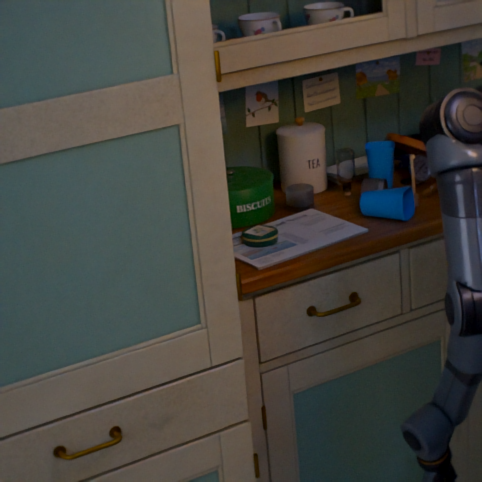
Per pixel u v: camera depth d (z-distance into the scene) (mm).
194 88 1663
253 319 1976
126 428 1766
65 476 1730
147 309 1735
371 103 2529
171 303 1755
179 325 1775
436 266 2173
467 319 1620
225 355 1829
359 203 2263
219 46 2002
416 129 2621
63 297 1652
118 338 1722
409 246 2126
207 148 1703
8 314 1612
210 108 1686
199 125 1685
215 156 1714
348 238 2068
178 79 1645
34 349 1650
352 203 2267
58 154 1585
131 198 1667
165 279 1737
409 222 2125
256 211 2184
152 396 1775
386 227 2110
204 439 1855
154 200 1688
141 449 1792
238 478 1917
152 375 1765
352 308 2088
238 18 2156
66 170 1598
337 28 2122
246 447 1907
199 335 1791
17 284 1607
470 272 1625
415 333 2198
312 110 2447
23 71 1524
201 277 1765
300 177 2331
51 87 1552
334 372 2113
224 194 1742
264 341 1999
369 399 2192
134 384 1751
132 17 1587
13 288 1605
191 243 1744
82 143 1592
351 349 2120
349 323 2094
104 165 1628
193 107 1671
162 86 1634
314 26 2096
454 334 1689
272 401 2051
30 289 1620
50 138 1564
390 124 2575
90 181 1623
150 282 1724
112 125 1609
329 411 2144
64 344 1674
